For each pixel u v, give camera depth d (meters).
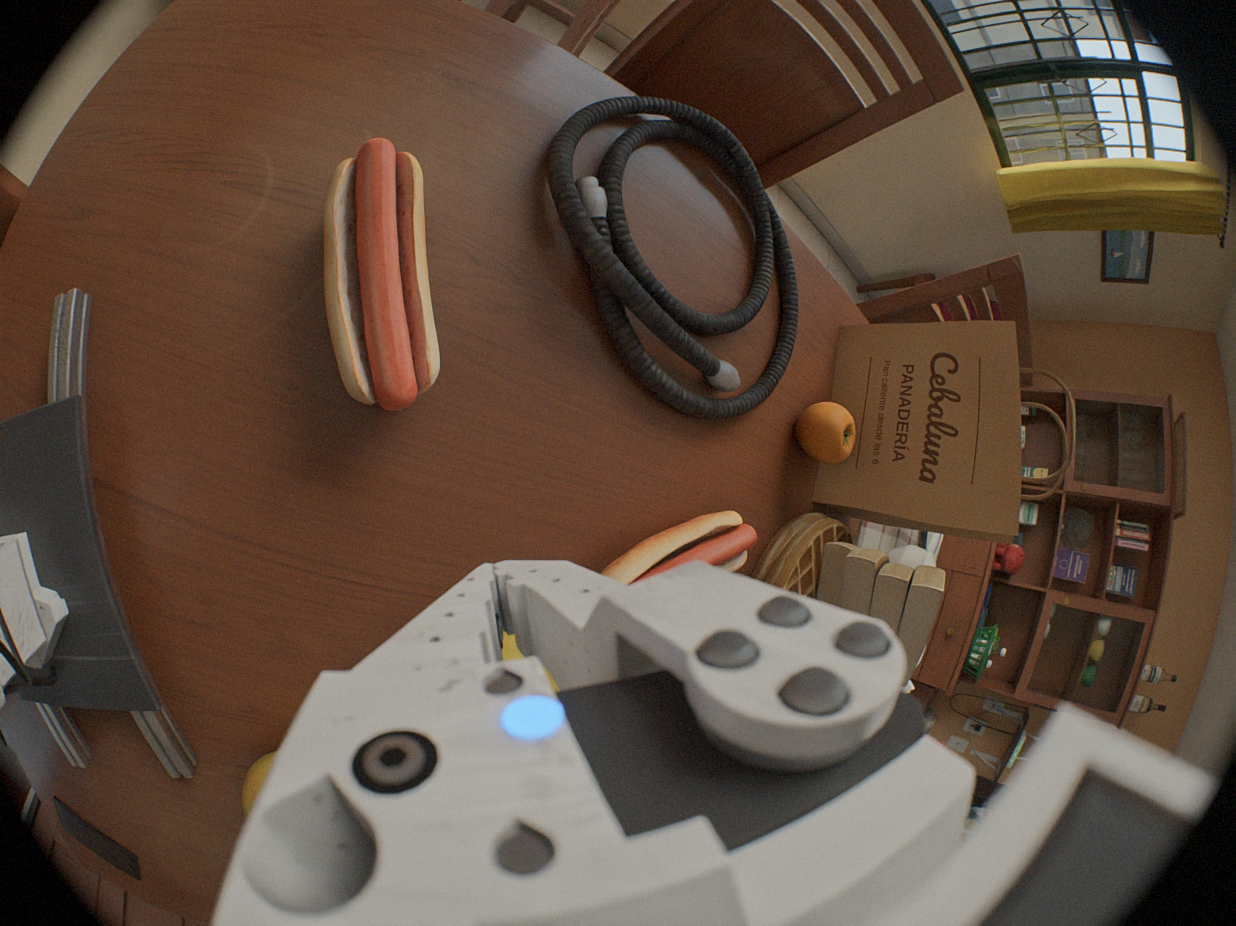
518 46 0.179
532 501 0.227
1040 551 1.218
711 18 0.348
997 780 0.874
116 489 0.098
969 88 0.564
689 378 0.281
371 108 0.145
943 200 1.108
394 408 0.154
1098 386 1.029
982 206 1.002
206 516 0.131
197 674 0.123
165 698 0.107
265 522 0.150
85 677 0.059
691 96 0.528
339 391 0.166
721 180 0.286
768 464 0.340
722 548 0.263
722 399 0.289
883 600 0.280
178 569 0.121
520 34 0.177
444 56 0.157
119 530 0.099
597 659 0.055
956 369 0.287
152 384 0.108
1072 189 0.526
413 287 0.156
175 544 0.121
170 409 0.116
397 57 0.142
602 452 0.249
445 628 0.063
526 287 0.212
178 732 0.105
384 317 0.144
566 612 0.066
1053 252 0.922
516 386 0.216
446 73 0.161
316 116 0.129
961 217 1.131
